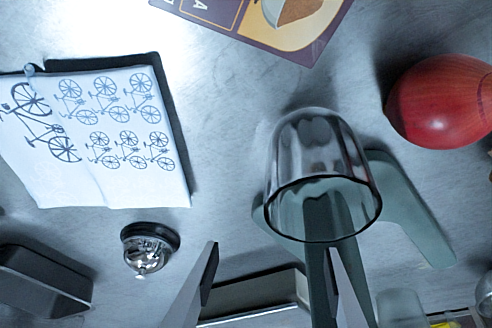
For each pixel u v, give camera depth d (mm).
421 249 419
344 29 248
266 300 486
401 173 330
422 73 230
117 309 672
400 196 347
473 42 250
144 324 728
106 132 314
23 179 371
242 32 222
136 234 438
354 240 324
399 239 444
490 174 314
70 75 267
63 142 337
